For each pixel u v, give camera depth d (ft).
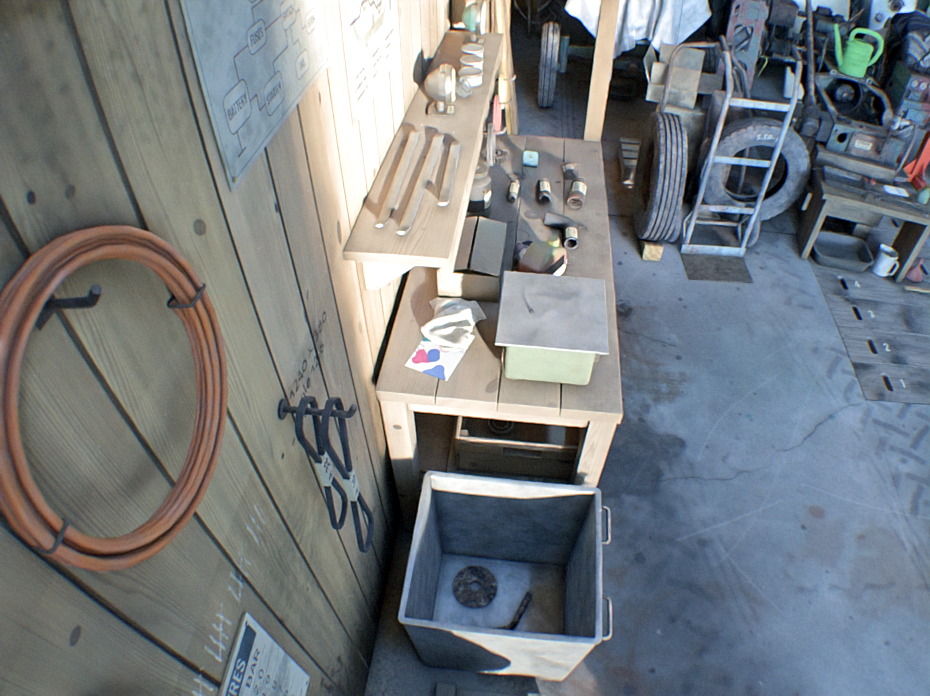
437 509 6.040
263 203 2.714
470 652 5.222
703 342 9.330
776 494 7.415
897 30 12.976
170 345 2.046
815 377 8.821
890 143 10.150
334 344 4.043
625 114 15.008
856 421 8.218
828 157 10.676
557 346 4.622
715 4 18.348
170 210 1.954
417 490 6.326
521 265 5.712
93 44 1.419
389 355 5.301
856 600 6.346
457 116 5.417
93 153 1.514
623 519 7.218
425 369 5.187
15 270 1.272
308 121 3.131
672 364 9.002
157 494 2.004
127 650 1.793
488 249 5.762
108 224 1.630
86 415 1.597
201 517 2.345
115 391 1.739
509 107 12.267
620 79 16.134
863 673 5.730
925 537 6.855
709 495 7.432
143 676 1.882
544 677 5.790
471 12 6.492
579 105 15.313
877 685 5.617
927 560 6.627
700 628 6.239
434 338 5.380
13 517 1.198
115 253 1.520
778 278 10.477
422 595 5.505
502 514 5.960
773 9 13.733
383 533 6.242
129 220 1.731
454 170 4.683
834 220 11.895
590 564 5.219
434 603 6.338
